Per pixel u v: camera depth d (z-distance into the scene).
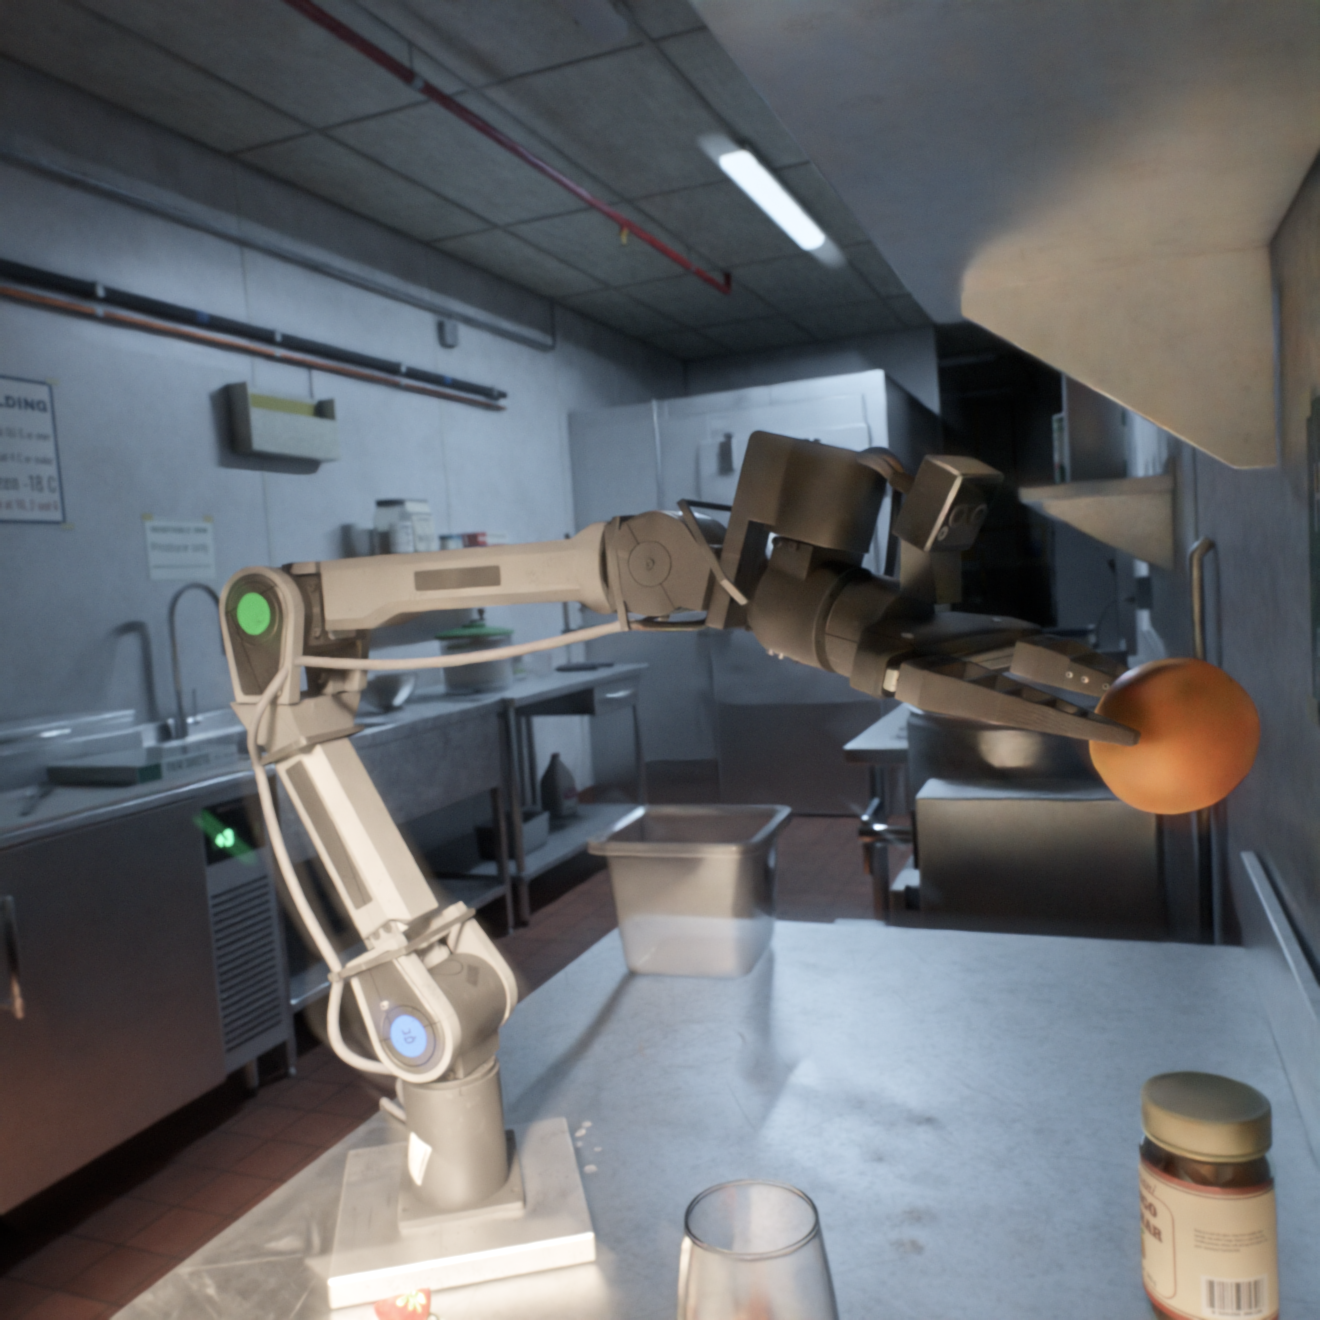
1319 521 0.728
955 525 0.535
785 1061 0.949
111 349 3.440
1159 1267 0.584
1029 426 11.379
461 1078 0.715
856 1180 0.757
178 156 3.719
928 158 0.644
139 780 2.673
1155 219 0.794
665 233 5.137
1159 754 0.454
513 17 3.105
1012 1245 0.674
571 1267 0.682
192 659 3.700
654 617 0.660
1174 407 0.921
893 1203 0.727
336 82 3.421
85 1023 2.406
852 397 5.742
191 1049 2.676
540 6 3.056
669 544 0.608
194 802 2.712
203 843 2.767
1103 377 0.939
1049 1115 0.827
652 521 0.610
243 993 2.875
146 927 2.565
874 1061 0.937
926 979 1.113
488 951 0.759
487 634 4.400
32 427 3.173
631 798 6.430
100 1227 2.413
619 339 7.079
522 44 3.262
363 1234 0.700
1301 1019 0.780
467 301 5.390
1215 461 1.435
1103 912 1.522
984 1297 0.629
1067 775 1.711
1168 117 0.607
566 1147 0.791
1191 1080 0.608
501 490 5.631
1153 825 1.488
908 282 0.925
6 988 2.239
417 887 0.743
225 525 3.860
